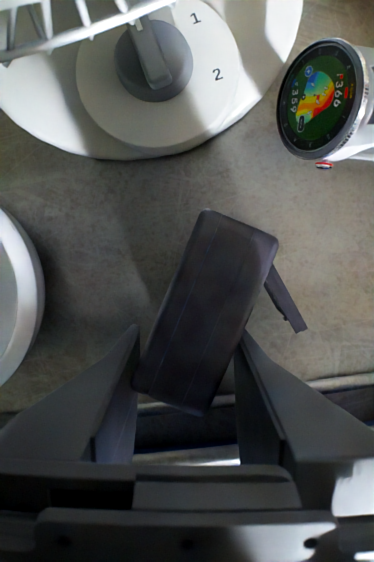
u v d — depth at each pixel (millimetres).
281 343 254
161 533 79
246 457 143
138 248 257
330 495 98
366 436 104
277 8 225
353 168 246
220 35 210
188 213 254
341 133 172
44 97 233
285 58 233
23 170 259
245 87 231
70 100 231
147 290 258
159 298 258
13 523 86
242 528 79
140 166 254
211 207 252
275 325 254
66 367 264
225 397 251
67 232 259
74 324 262
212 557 80
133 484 90
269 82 234
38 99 235
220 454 185
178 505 85
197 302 142
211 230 141
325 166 187
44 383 266
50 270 261
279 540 80
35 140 257
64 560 80
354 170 246
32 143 257
